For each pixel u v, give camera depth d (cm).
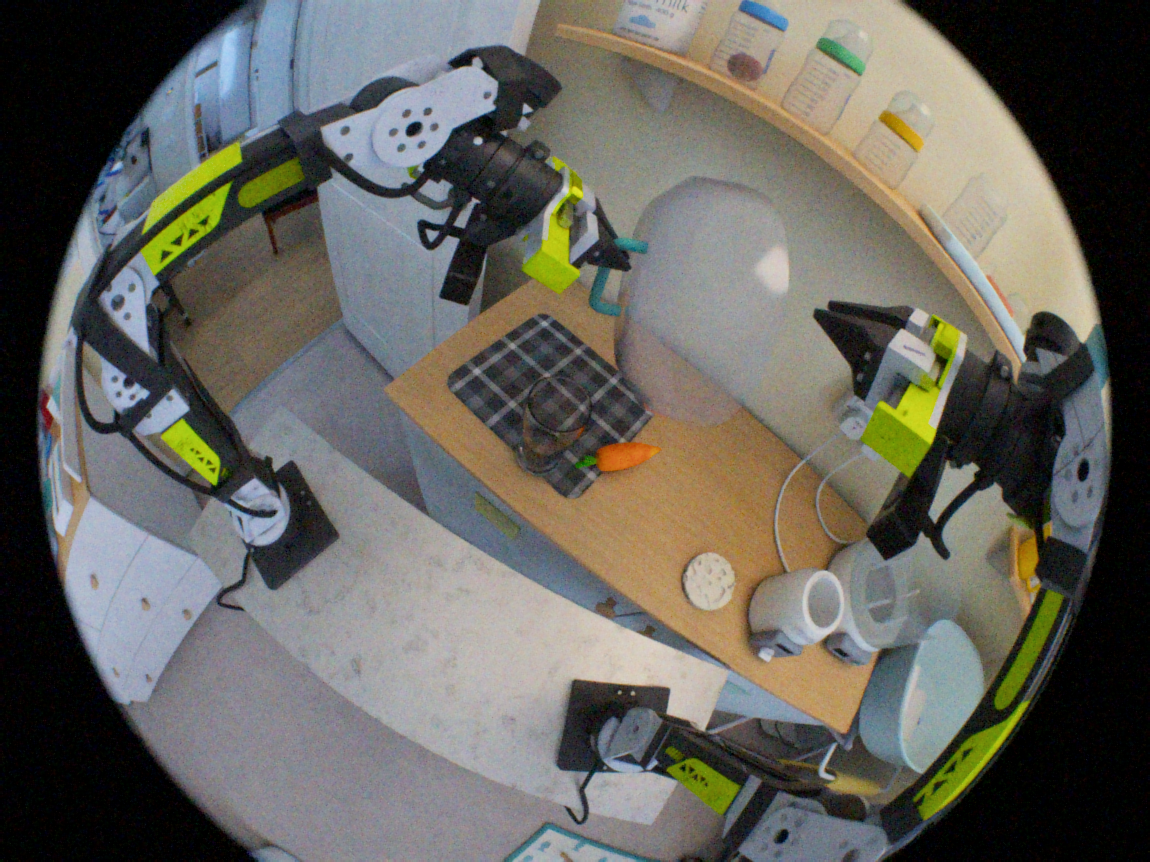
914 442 12.6
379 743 91.0
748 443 75.1
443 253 79.8
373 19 39.4
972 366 13.5
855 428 60.0
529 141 66.7
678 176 56.6
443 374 65.4
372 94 15.8
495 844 78.8
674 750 26.2
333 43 47.9
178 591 67.9
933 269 38.2
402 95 15.3
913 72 18.7
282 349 148.5
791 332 63.6
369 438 142.6
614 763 35.5
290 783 67.7
